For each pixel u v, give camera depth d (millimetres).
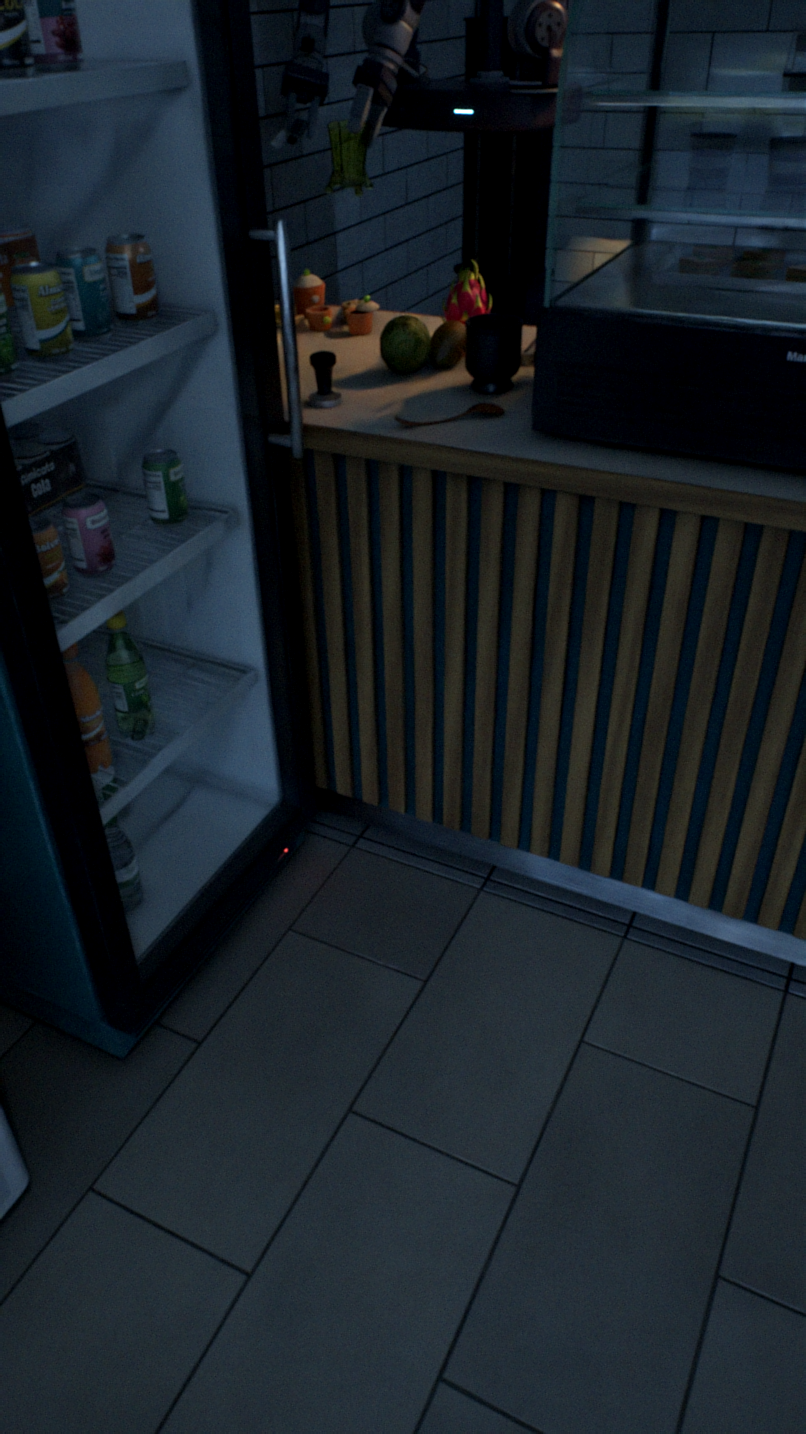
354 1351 1413
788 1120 1675
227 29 1328
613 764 1824
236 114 1384
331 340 2118
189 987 1934
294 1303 1467
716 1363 1388
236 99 1374
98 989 1674
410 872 2164
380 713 2043
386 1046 1816
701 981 1909
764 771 1689
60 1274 1510
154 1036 1846
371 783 2138
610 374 1518
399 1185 1605
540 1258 1508
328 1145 1666
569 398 1566
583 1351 1405
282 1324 1444
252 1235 1548
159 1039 1841
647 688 1727
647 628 1667
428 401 1797
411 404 1787
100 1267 1516
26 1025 1875
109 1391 1382
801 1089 1720
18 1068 1800
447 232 3496
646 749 1774
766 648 1590
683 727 1717
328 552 1868
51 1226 1569
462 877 2148
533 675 1822
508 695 1851
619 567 1633
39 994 1792
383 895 2112
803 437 1440
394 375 1920
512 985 1915
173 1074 1781
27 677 1307
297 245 2723
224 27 1325
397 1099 1728
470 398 1803
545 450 1597
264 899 2114
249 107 1399
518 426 1685
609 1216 1556
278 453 1678
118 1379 1394
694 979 1913
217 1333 1439
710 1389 1363
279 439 1630
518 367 1802
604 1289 1470
